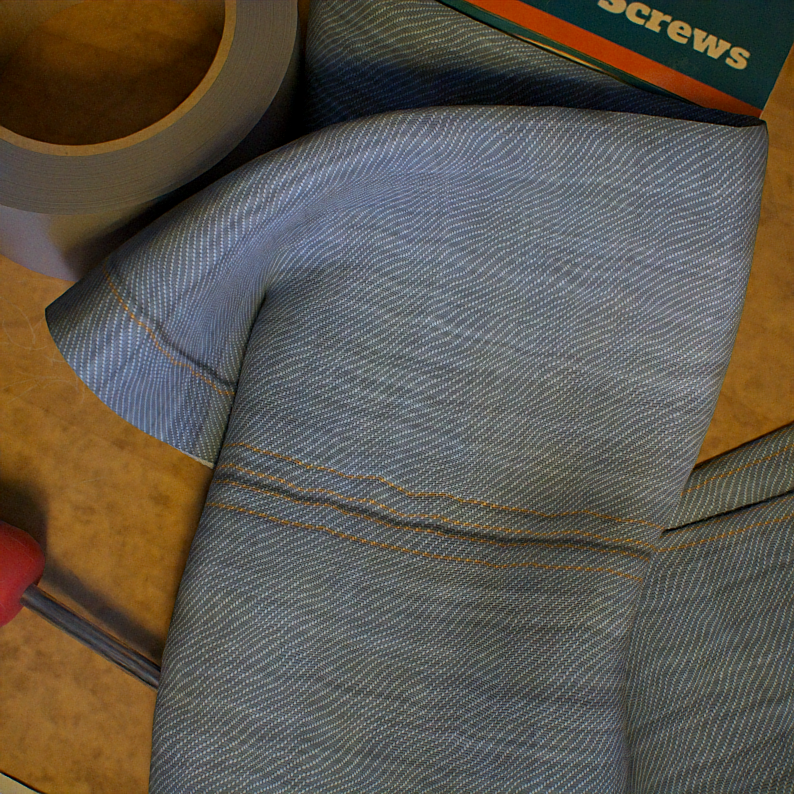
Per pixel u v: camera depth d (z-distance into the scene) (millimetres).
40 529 411
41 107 449
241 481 387
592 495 382
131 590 406
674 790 383
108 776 392
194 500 413
